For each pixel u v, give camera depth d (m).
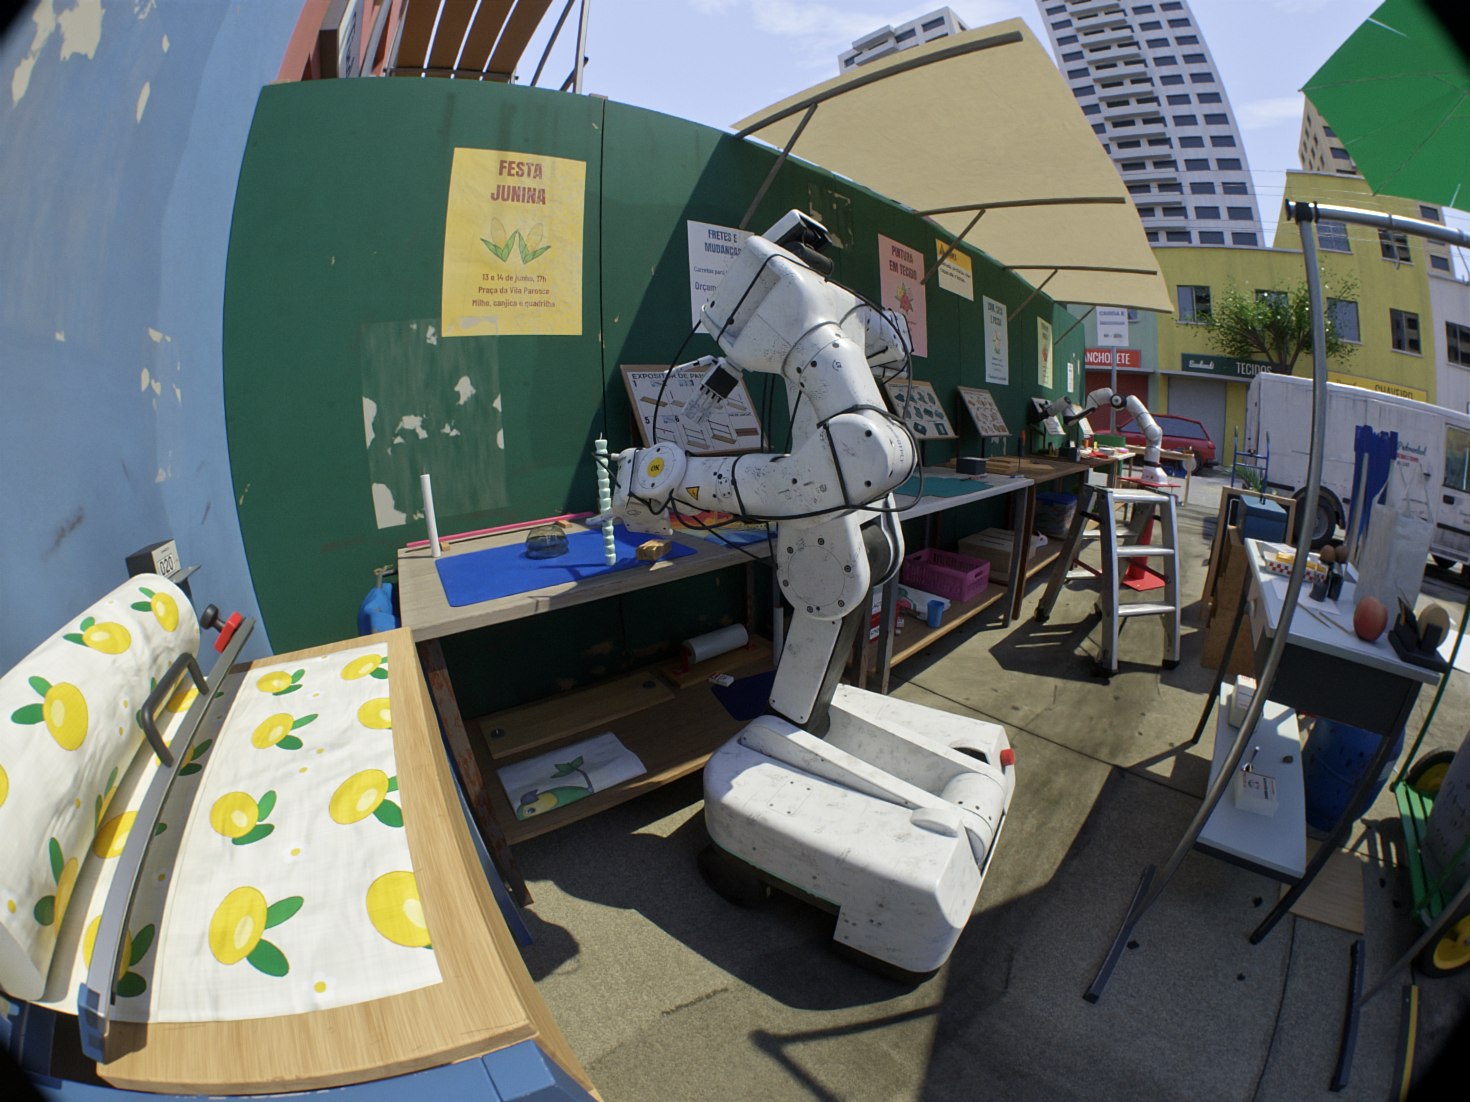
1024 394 3.394
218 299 0.702
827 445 0.507
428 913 0.200
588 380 1.432
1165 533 1.698
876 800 0.803
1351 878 0.354
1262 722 0.847
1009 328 3.087
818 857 0.719
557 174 1.201
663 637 1.781
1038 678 1.768
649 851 1.106
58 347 0.181
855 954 0.721
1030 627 2.228
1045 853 0.944
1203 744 1.135
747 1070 0.538
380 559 1.157
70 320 0.193
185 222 0.447
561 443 1.423
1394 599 0.341
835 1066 0.531
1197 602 2.236
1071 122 0.947
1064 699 1.594
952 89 1.015
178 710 0.309
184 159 0.357
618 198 1.337
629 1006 0.673
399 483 1.157
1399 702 0.270
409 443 1.154
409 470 1.168
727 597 1.927
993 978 0.650
